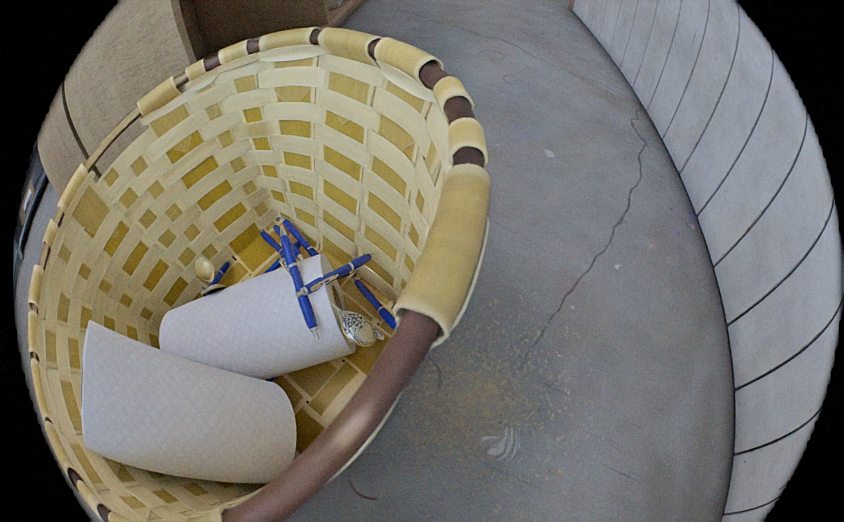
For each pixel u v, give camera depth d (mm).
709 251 518
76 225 264
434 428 414
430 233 171
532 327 473
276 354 351
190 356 330
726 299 457
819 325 177
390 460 395
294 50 332
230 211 491
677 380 420
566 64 837
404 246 388
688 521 302
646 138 679
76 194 246
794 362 237
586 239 541
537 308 486
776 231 310
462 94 221
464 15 1026
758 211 358
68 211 238
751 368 356
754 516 166
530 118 693
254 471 275
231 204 485
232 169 455
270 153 448
